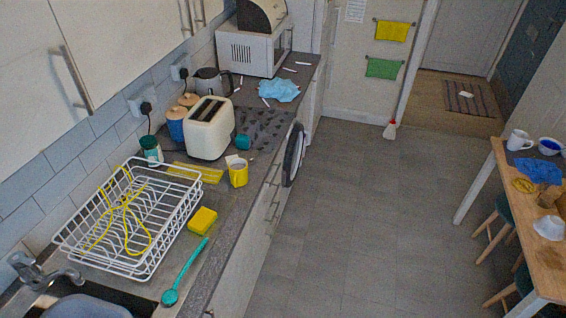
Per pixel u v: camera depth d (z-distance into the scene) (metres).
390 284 2.028
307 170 2.773
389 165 2.838
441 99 3.667
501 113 3.458
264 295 1.961
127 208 1.159
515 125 2.785
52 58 0.689
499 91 3.620
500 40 3.777
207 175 1.415
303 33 2.316
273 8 1.963
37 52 0.655
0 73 0.597
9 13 0.591
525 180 1.659
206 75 1.639
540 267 1.302
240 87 1.976
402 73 2.890
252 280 1.756
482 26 3.734
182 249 1.147
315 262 2.131
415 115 3.419
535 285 1.256
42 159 1.064
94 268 1.089
